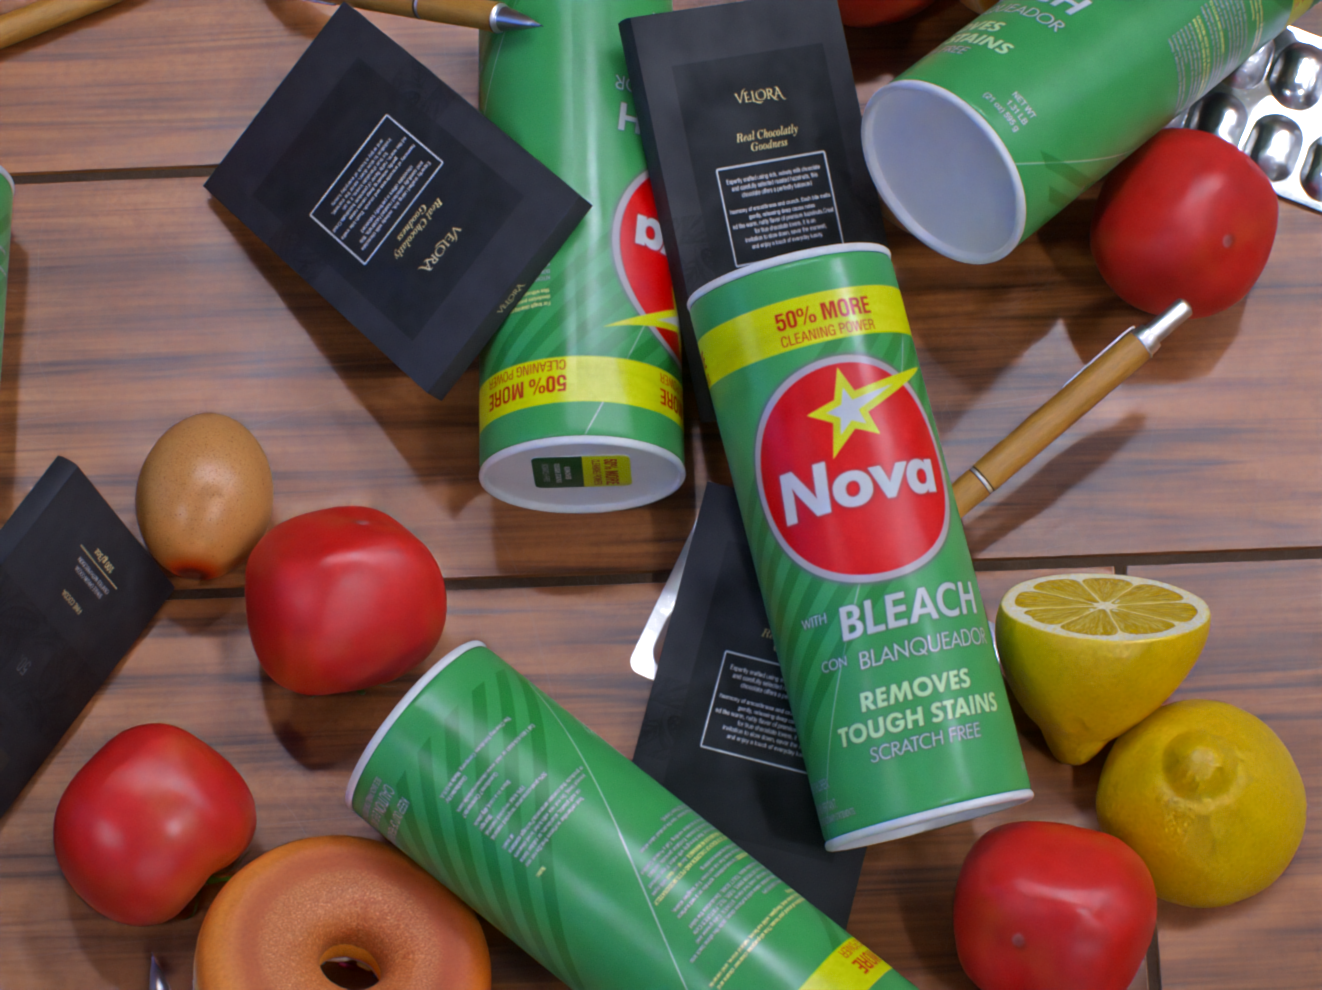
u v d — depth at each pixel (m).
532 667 1.126
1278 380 1.159
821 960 1.022
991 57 1.083
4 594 1.062
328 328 1.166
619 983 1.029
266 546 1.089
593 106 1.121
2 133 1.191
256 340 1.165
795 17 1.140
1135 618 1.079
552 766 1.041
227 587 1.137
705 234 1.118
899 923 1.097
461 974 1.053
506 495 1.131
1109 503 1.145
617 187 1.114
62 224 1.179
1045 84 1.081
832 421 1.053
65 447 1.152
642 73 1.111
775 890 1.038
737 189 1.125
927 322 1.166
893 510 1.050
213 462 1.102
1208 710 1.089
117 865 1.051
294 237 1.148
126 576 1.108
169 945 1.095
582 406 1.086
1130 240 1.123
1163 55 1.108
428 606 1.087
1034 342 1.164
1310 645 1.128
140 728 1.069
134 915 1.062
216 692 1.123
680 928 1.022
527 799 1.036
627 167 1.118
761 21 1.133
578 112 1.120
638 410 1.091
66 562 1.080
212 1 1.208
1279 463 1.149
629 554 1.139
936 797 1.034
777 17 1.136
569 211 1.094
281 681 1.090
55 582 1.080
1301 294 1.170
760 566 1.070
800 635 1.055
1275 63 1.197
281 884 1.061
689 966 1.020
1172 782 1.066
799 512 1.053
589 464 1.105
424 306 1.112
